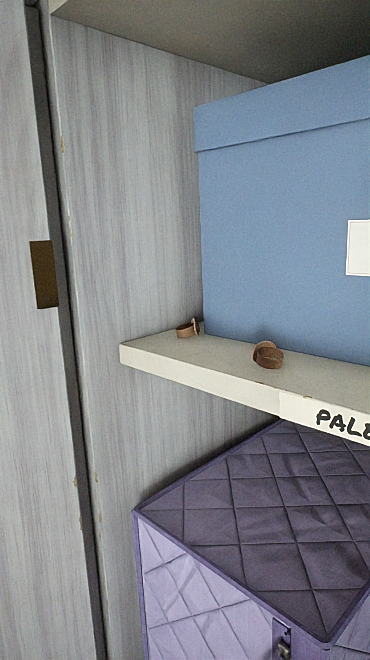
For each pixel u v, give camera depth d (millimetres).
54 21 297
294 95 285
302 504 388
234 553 335
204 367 303
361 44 368
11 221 291
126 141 351
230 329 368
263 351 306
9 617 340
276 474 435
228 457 470
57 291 316
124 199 358
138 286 381
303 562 323
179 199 400
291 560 325
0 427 311
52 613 361
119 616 421
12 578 336
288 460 459
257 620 300
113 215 352
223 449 501
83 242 337
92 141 330
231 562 326
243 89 439
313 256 302
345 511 376
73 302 345
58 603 363
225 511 383
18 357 309
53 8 289
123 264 366
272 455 470
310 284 307
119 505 401
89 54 319
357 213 275
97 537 397
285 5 295
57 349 324
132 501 412
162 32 329
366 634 312
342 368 289
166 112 375
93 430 368
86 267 342
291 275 317
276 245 321
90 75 321
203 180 358
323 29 335
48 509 343
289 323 326
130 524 414
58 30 300
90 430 367
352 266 283
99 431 373
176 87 379
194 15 304
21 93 281
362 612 299
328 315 302
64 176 319
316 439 499
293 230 309
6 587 335
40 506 338
